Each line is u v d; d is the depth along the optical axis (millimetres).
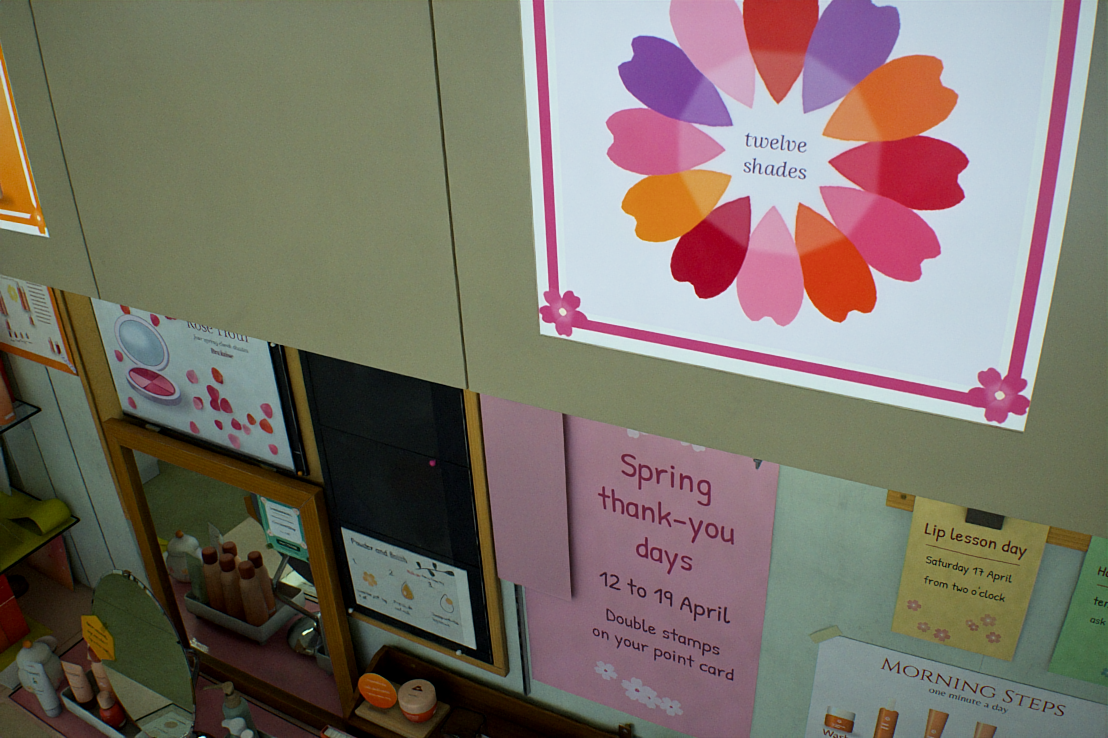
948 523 1000
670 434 898
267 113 975
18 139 1240
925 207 691
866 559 1091
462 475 1344
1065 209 638
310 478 1545
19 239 1338
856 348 771
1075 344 670
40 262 1333
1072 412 692
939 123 659
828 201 729
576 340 911
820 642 1178
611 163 810
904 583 1062
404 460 1392
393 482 1428
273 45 931
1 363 1923
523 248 888
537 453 1260
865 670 1161
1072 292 655
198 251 1131
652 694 1378
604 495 1250
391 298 1002
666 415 891
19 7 1110
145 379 1652
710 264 805
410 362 1029
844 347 776
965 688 1095
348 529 1539
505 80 818
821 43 677
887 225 713
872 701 1177
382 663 1636
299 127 961
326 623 1639
